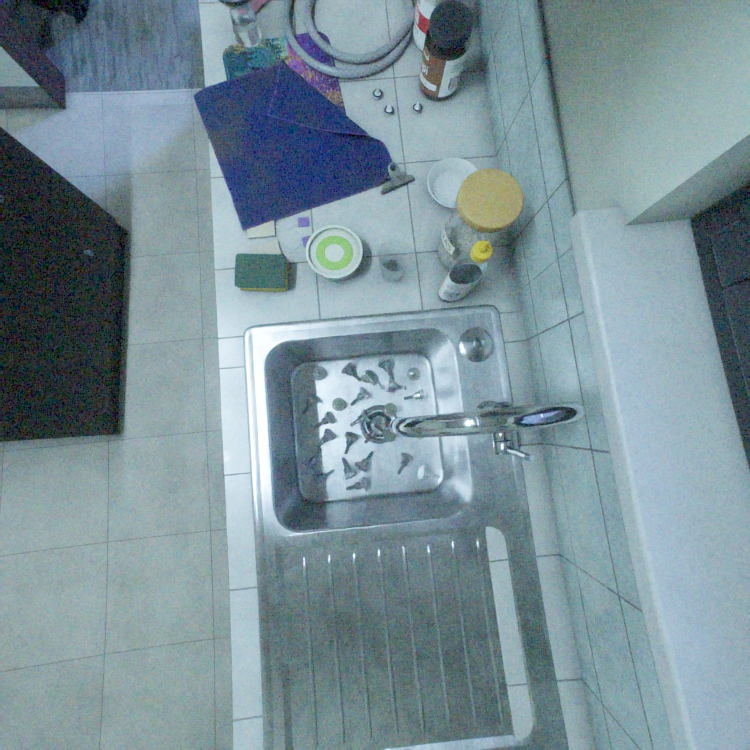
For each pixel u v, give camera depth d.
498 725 0.621
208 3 0.794
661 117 0.382
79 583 1.424
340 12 0.798
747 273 0.363
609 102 0.449
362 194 0.742
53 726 1.362
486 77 0.773
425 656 0.633
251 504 0.658
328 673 0.627
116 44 1.739
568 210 0.533
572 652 0.634
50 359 1.169
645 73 0.398
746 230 0.362
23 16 1.746
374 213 0.737
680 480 0.400
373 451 0.841
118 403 1.515
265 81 0.771
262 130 0.756
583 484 0.560
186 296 1.584
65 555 1.437
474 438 0.678
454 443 0.747
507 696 0.627
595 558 0.549
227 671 1.390
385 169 0.746
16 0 1.756
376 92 0.760
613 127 0.445
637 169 0.415
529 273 0.666
